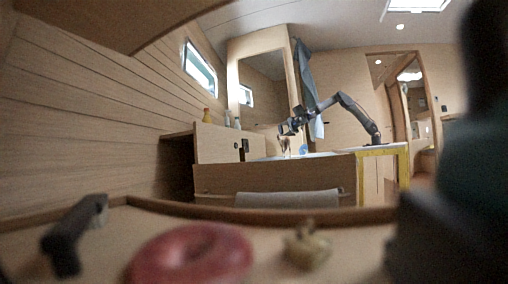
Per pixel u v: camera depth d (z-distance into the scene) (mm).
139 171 513
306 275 94
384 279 73
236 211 196
